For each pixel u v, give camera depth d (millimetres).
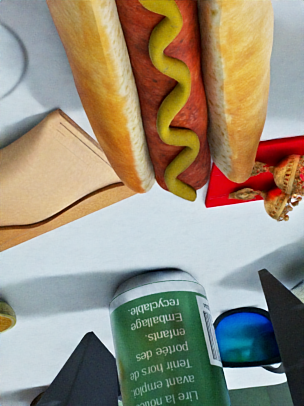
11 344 543
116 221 391
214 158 273
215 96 228
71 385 136
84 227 391
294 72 298
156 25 193
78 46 204
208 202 383
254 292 534
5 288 446
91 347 146
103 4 185
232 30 198
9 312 446
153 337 435
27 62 264
